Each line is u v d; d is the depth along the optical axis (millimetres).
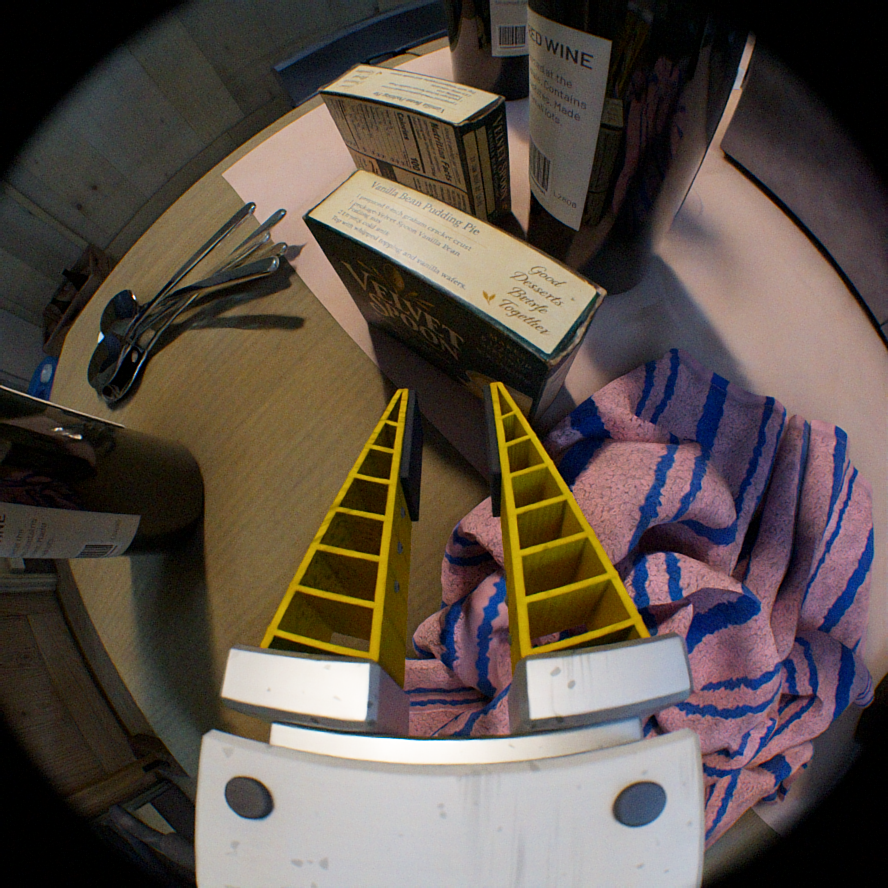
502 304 115
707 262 196
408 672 159
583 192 129
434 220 123
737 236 196
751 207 197
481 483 196
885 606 134
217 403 226
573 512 77
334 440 210
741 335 186
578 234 156
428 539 195
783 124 124
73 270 1044
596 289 114
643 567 133
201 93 904
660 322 195
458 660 141
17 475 87
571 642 57
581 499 134
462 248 120
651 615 145
